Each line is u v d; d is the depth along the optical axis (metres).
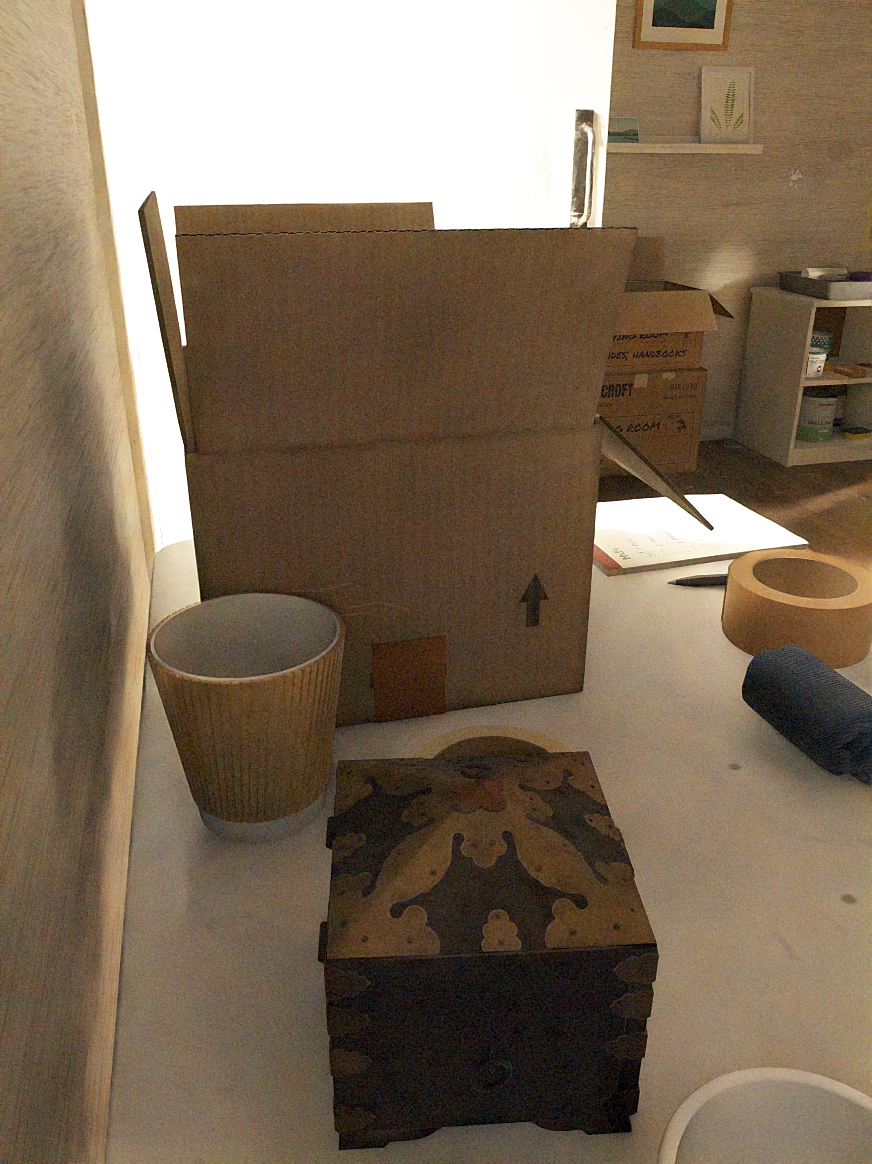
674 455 3.447
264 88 1.623
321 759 0.499
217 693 0.445
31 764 0.375
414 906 0.315
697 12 3.180
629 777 0.556
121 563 0.764
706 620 0.745
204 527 0.525
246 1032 0.393
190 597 0.783
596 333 0.518
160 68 1.567
